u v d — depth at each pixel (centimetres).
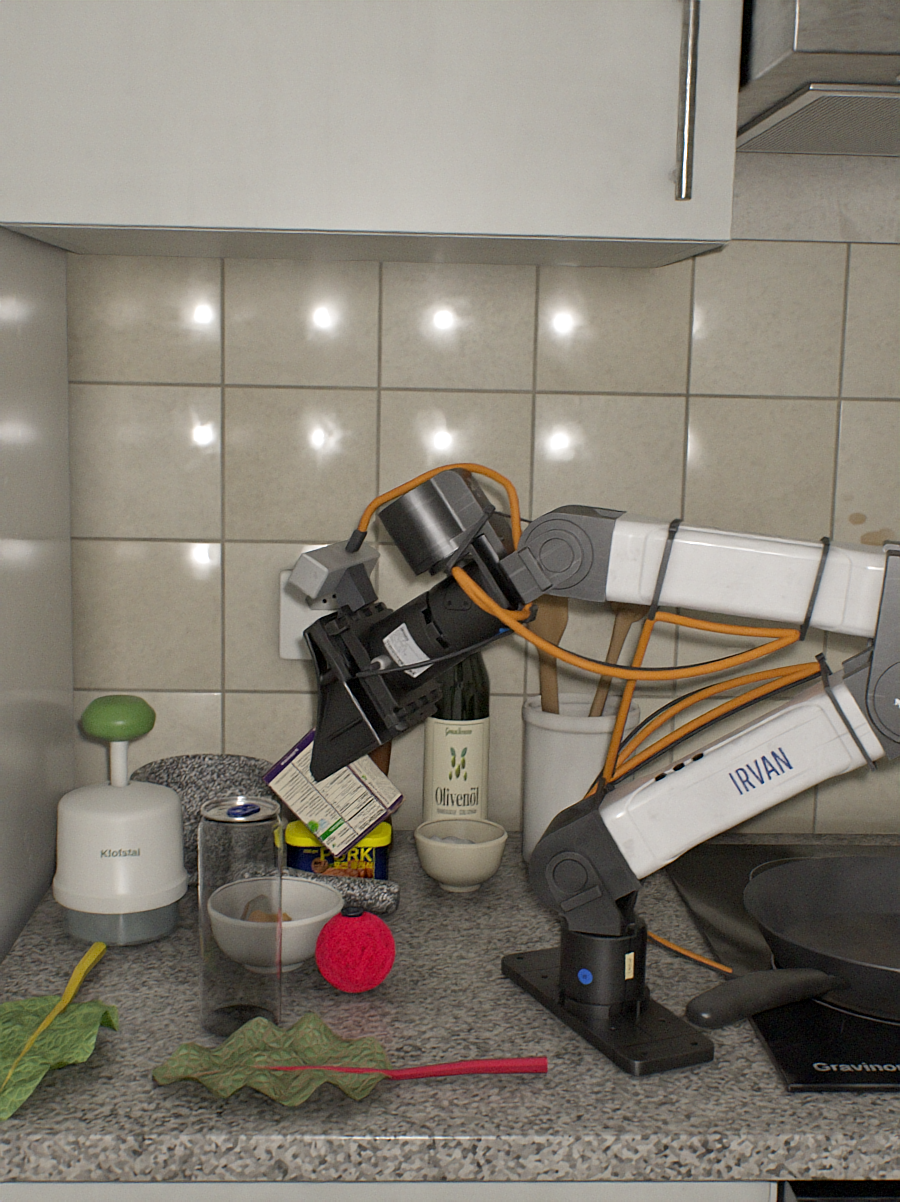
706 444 149.8
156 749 152.3
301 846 135.4
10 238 122.3
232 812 105.7
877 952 121.6
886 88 110.0
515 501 108.0
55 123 110.9
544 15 111.2
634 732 114.5
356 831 116.1
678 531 103.3
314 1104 97.1
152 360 146.4
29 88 110.5
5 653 122.8
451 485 107.0
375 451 148.7
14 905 127.0
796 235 147.0
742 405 149.4
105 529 148.7
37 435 132.9
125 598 149.9
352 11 110.6
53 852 142.0
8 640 123.7
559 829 107.2
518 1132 94.1
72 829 121.0
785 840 153.7
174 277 145.3
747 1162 94.5
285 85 111.2
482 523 105.9
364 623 111.7
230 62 110.8
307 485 148.9
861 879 130.0
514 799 154.6
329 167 112.2
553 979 114.9
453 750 144.2
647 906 134.1
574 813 111.1
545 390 148.4
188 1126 93.9
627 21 111.5
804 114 119.9
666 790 105.8
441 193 112.8
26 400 128.6
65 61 110.3
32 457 131.1
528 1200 98.5
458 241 119.6
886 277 148.0
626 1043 104.3
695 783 105.4
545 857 107.7
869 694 99.6
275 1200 97.8
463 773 144.6
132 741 152.1
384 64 111.2
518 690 152.9
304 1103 97.2
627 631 148.4
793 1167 94.7
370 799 114.5
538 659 152.5
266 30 110.5
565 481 149.8
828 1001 113.2
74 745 151.9
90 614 150.0
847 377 149.4
